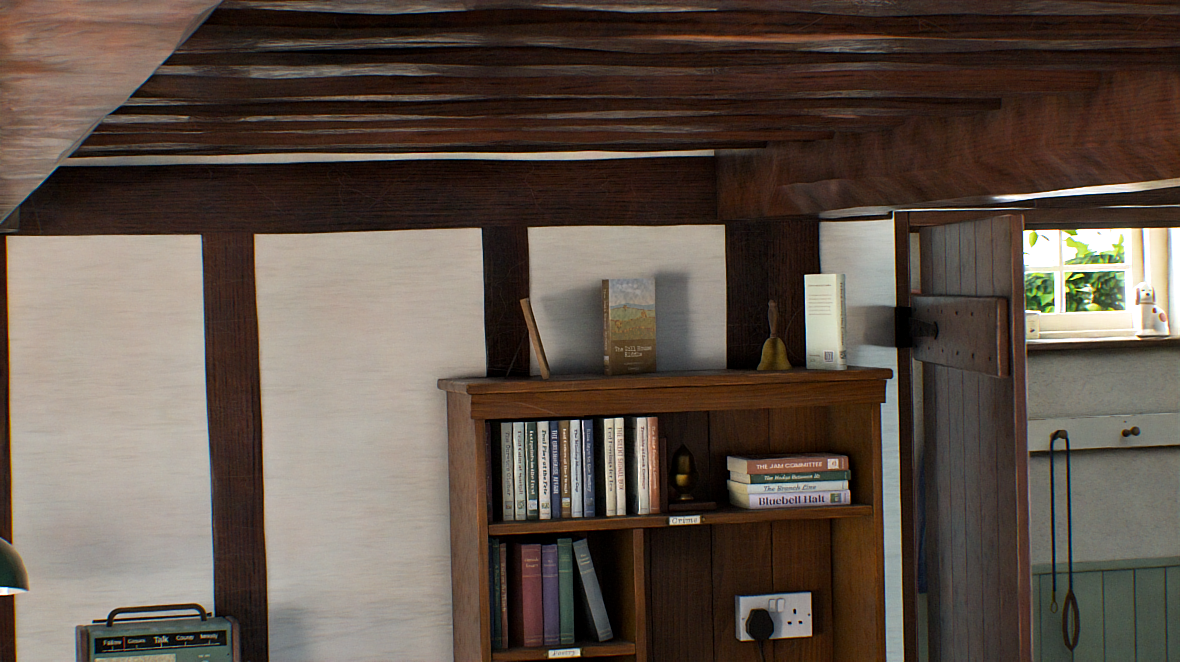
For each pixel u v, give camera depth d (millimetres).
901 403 5083
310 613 4783
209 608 4735
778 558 4993
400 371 4822
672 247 4956
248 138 4070
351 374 4798
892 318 5076
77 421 4668
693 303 4969
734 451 4967
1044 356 7807
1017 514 4060
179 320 4714
